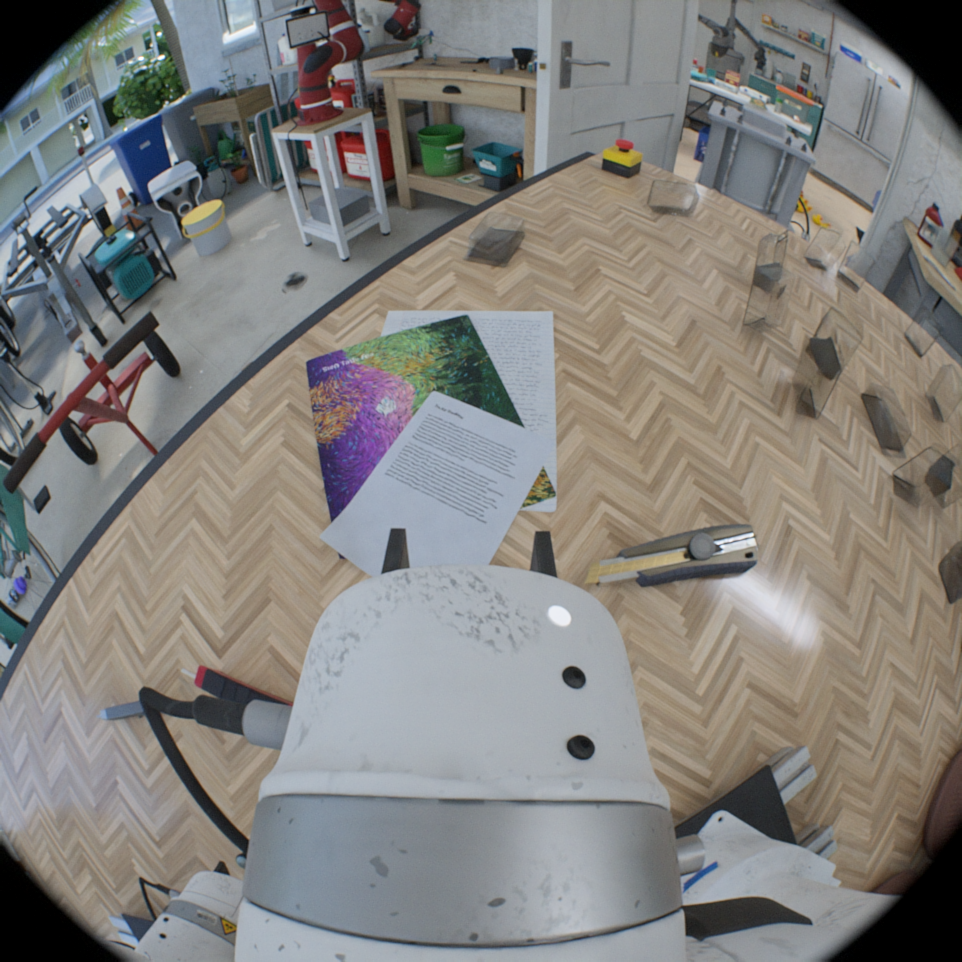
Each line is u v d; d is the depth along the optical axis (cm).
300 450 48.6
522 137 182.0
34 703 31.8
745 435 47.9
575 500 44.7
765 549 41.1
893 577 37.6
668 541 40.0
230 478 47.2
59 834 22.5
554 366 53.1
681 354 54.2
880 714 30.0
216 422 51.3
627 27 75.9
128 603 39.8
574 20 65.4
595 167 83.9
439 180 190.8
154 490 46.8
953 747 23.5
